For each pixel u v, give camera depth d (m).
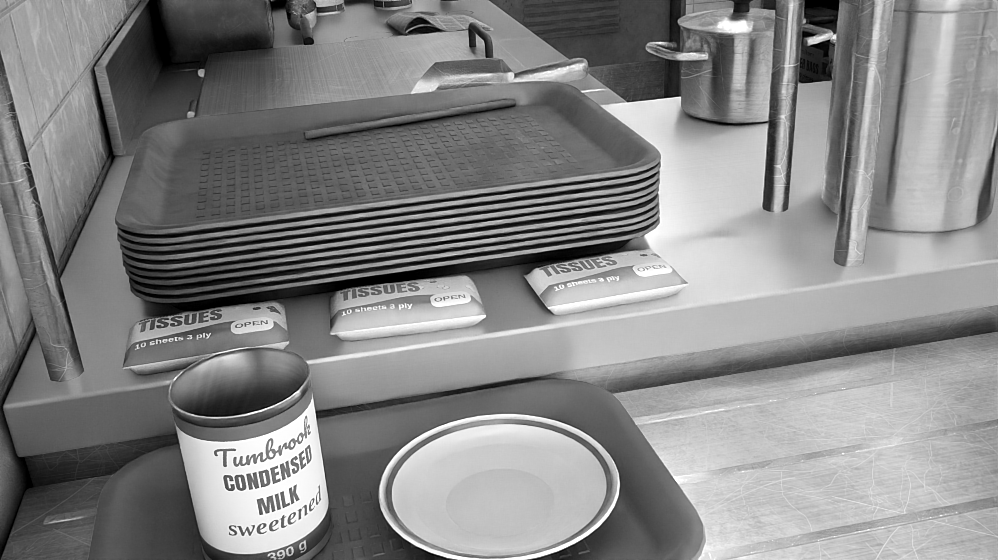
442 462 0.611
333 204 0.700
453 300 0.676
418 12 1.829
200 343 0.643
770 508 0.584
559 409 0.671
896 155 0.767
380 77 1.291
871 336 0.757
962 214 0.781
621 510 0.580
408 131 0.919
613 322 0.688
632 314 0.690
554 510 0.570
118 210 0.709
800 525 0.568
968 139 0.753
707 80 1.074
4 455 0.624
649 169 0.752
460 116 0.956
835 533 0.559
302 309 0.721
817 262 0.750
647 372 0.726
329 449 0.642
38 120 0.815
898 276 0.725
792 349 0.746
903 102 0.750
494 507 0.577
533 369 0.690
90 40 1.074
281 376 0.568
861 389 0.696
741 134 1.052
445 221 0.715
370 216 0.700
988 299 0.751
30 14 0.836
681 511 0.549
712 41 1.054
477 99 0.976
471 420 0.636
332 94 1.222
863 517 0.572
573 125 0.905
